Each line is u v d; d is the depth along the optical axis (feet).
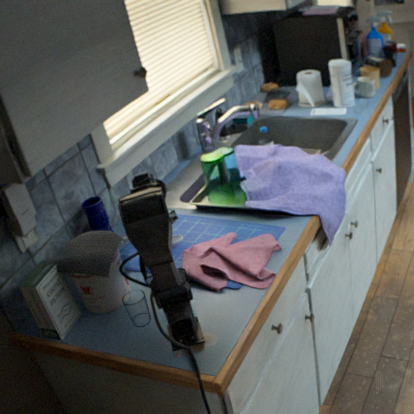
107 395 4.992
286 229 5.052
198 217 5.515
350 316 7.424
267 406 5.039
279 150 6.153
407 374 7.398
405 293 8.574
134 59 3.882
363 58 8.452
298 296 5.259
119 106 3.877
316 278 5.688
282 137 7.335
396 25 13.104
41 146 3.295
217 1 6.591
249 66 7.748
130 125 5.799
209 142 6.455
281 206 5.160
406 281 8.777
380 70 7.747
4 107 2.942
